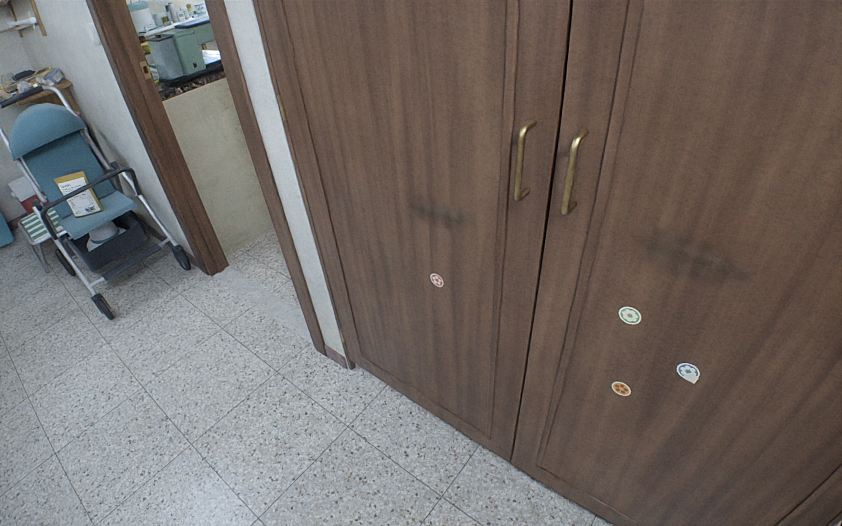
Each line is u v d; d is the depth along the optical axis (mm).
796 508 679
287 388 1651
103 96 1897
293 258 1438
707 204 550
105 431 1550
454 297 1016
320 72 892
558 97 607
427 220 930
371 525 1240
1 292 2307
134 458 1457
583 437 988
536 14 562
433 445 1422
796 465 646
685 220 582
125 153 2123
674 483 870
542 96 622
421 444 1429
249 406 1602
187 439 1509
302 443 1468
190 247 2173
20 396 1700
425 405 1436
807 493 653
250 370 1735
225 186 2207
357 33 774
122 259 2441
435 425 1478
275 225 1390
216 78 1967
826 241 470
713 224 558
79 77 2006
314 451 1441
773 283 541
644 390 793
